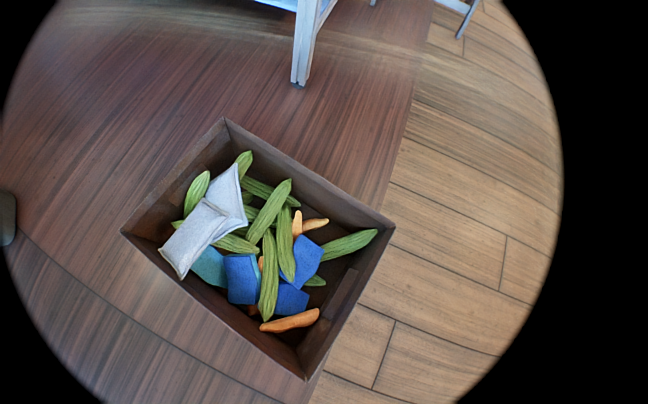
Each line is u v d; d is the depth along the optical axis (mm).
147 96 769
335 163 694
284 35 887
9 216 569
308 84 799
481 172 696
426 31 934
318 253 523
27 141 702
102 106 753
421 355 514
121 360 495
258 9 946
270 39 877
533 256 599
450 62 869
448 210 649
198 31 890
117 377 479
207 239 441
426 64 857
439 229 628
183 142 708
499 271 586
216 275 536
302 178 522
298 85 776
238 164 550
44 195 635
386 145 720
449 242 615
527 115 793
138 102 760
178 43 864
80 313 527
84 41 877
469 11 827
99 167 672
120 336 515
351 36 897
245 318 480
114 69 815
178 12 936
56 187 646
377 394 484
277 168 563
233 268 504
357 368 506
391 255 602
